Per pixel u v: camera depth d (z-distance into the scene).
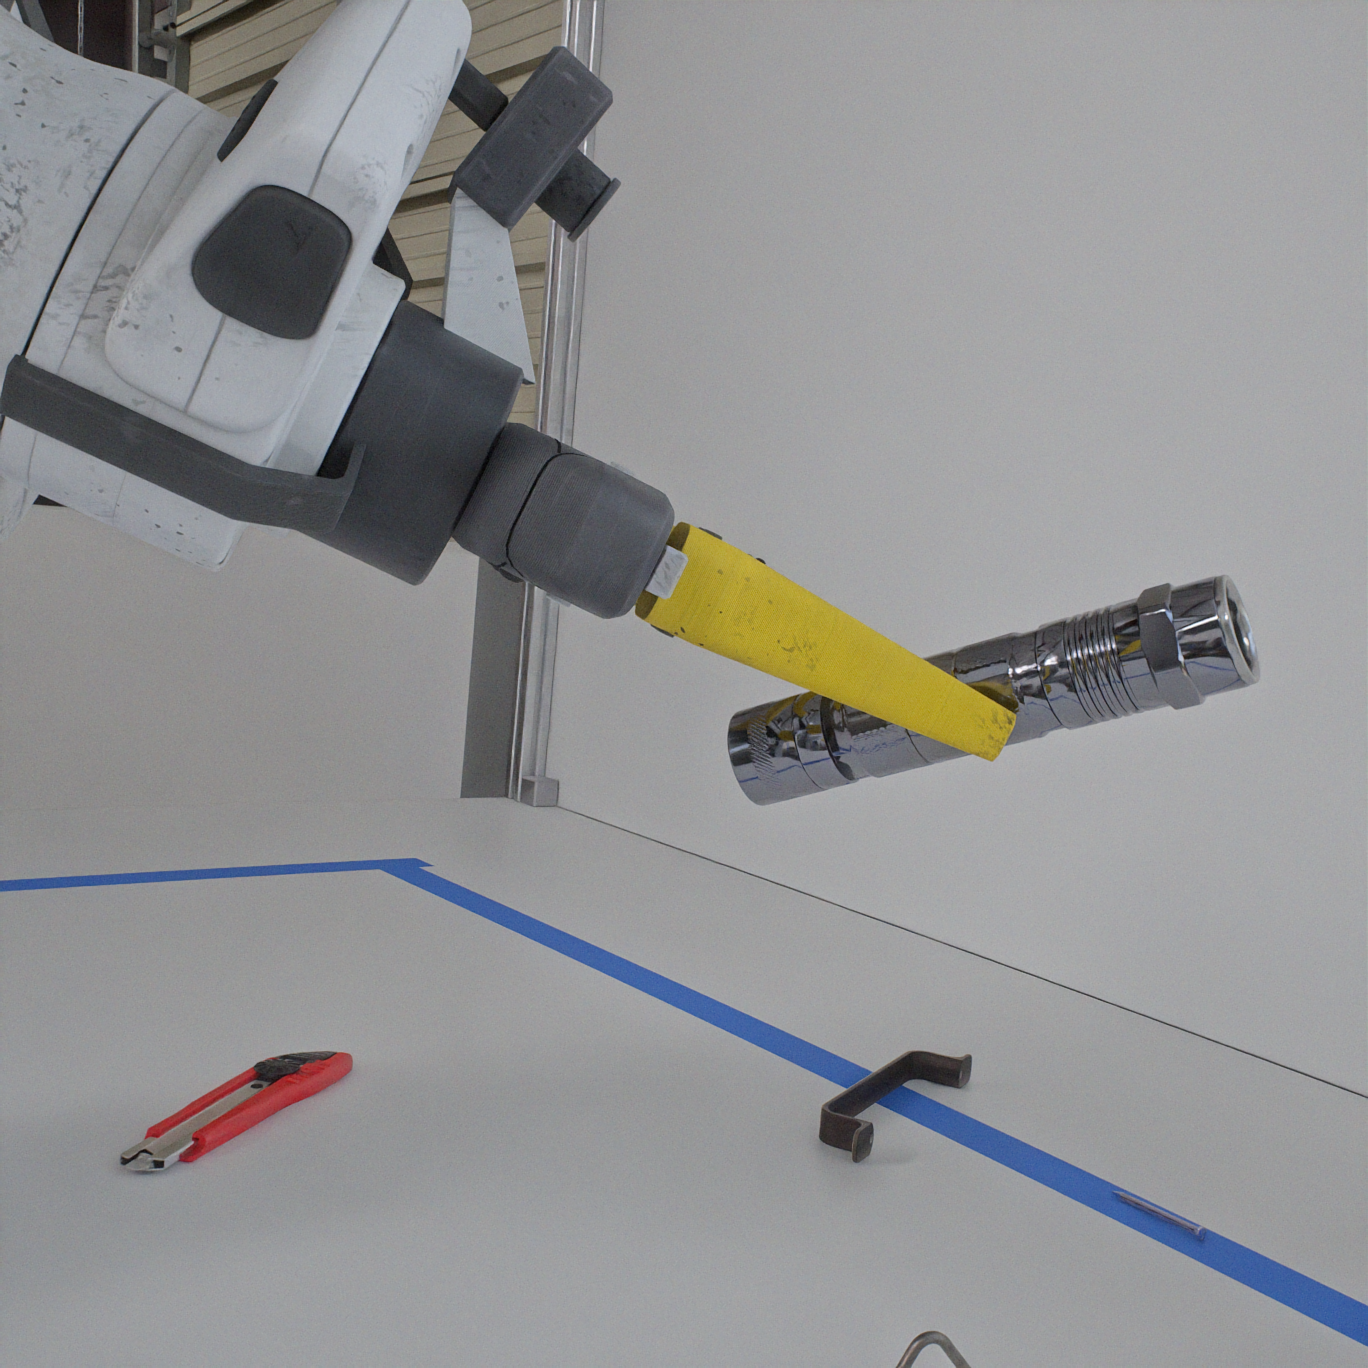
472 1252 0.677
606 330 1.688
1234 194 1.091
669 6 1.611
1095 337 1.177
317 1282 0.643
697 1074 0.917
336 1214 0.703
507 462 0.355
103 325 0.328
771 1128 0.844
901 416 1.333
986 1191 0.790
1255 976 1.062
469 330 0.372
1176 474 1.118
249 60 4.687
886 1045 1.003
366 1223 0.697
